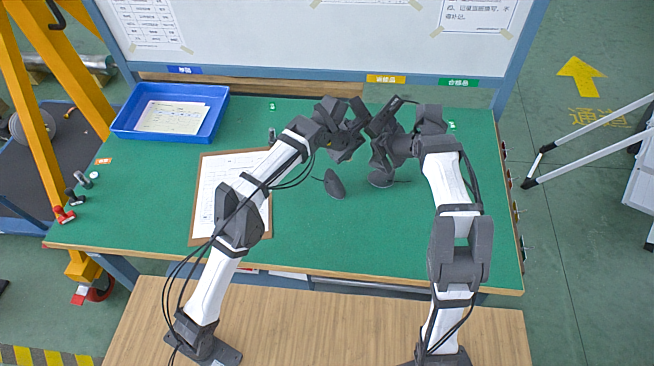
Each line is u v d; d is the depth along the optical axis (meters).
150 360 0.947
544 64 2.705
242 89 1.531
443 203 0.662
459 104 2.505
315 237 1.071
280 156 0.812
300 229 1.088
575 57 2.733
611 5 3.101
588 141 2.273
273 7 1.189
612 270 1.804
